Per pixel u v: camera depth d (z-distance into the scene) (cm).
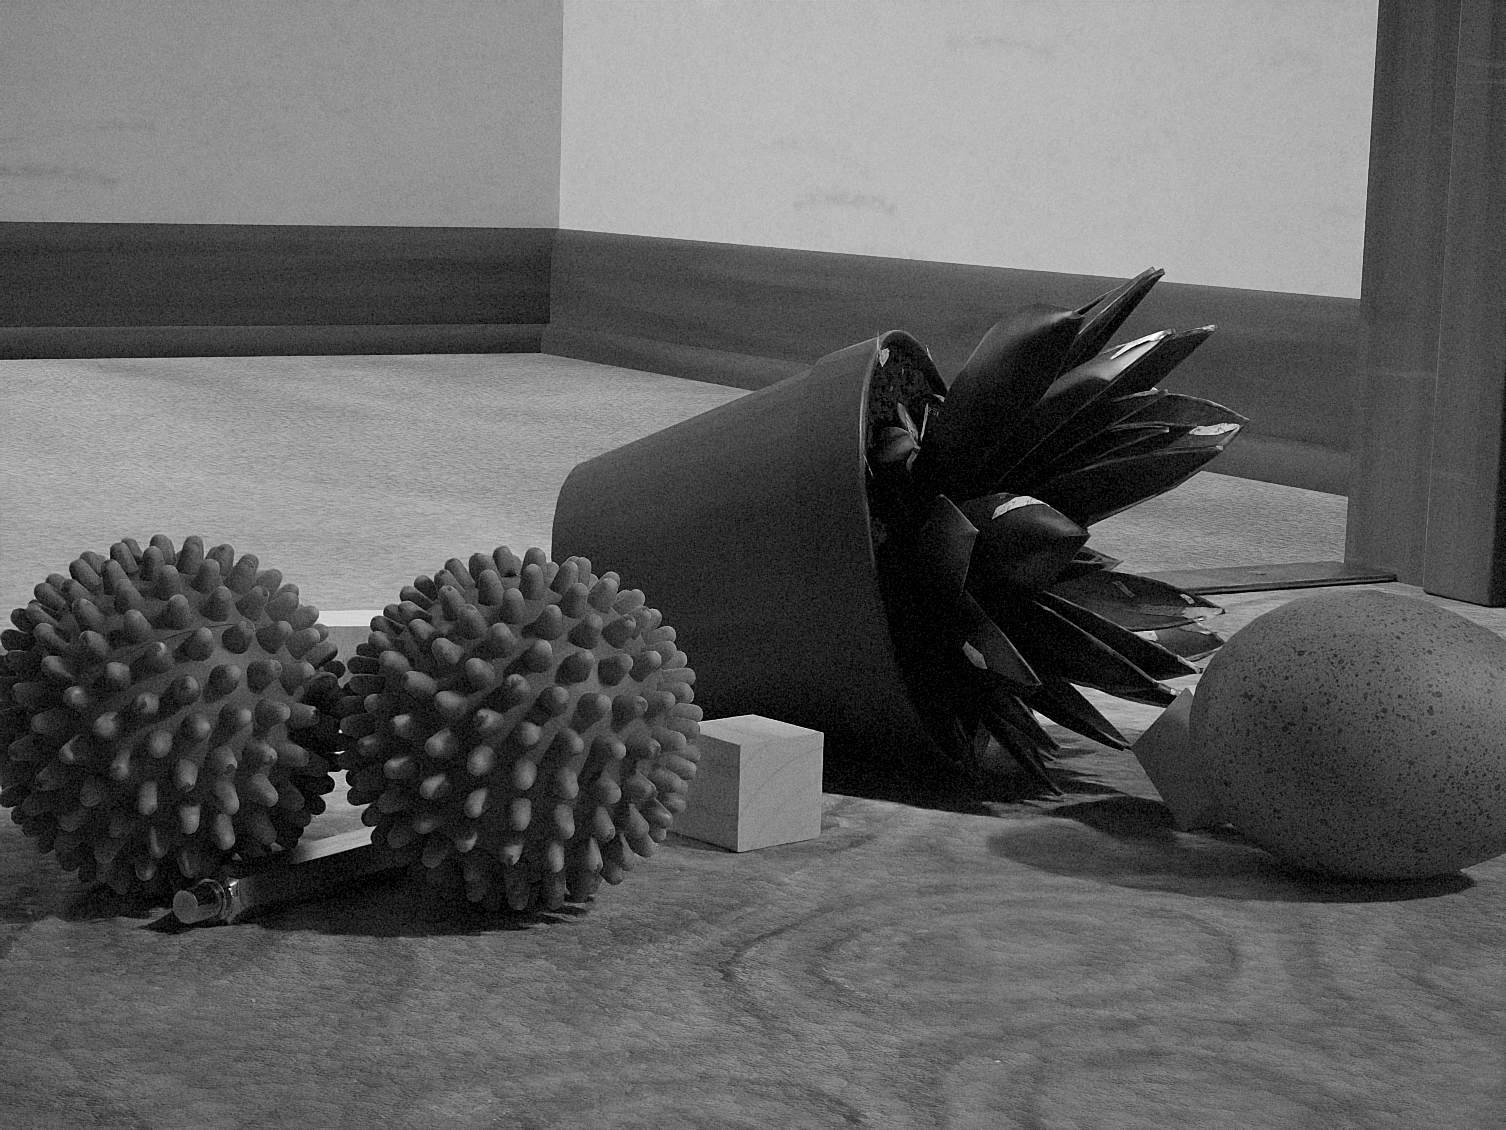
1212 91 132.7
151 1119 40.7
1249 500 119.9
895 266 156.3
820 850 57.6
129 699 49.6
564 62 192.7
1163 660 60.4
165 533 100.4
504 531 103.5
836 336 161.1
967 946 50.9
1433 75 94.7
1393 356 97.0
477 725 48.9
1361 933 52.5
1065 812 61.6
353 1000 46.6
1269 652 54.7
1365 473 98.6
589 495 64.6
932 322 152.4
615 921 51.8
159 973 47.8
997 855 57.6
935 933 51.7
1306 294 127.6
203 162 181.1
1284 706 54.0
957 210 151.8
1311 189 127.0
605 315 186.5
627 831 50.7
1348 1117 42.3
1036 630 60.7
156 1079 42.4
